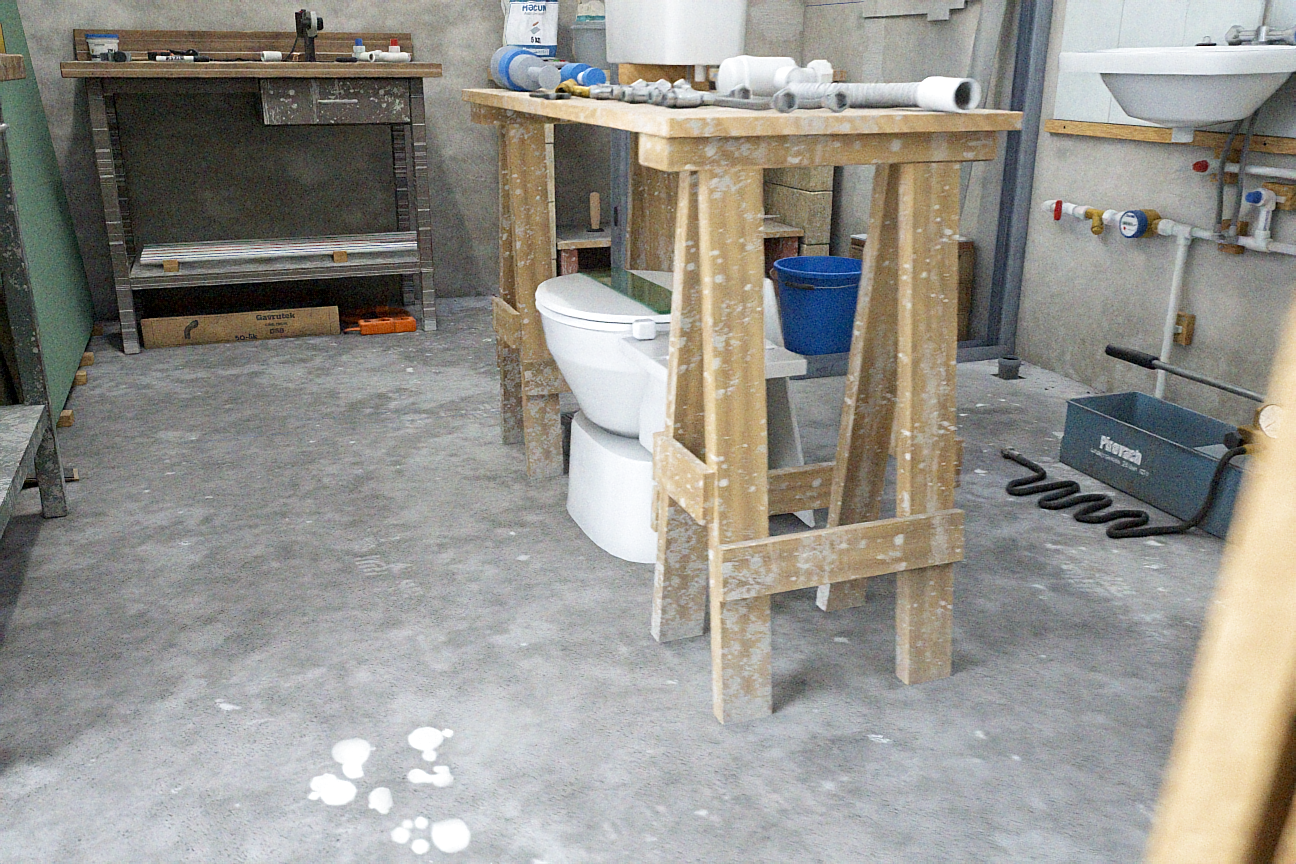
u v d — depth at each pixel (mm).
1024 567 1912
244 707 1490
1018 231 3128
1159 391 2680
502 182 2254
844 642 1664
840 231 4084
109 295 3616
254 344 3349
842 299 3174
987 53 3066
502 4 3695
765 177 4243
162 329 3292
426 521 2087
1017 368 3028
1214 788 352
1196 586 1846
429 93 3779
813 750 1404
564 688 1539
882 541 1471
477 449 2469
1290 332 2395
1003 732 1444
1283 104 2340
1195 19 2523
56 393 2601
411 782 1338
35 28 3329
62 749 1398
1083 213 2840
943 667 1567
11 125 2738
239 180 3651
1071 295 3003
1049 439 2554
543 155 2190
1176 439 2339
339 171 3752
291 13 3559
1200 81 2132
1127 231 2670
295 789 1324
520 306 2227
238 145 3619
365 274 3406
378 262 3429
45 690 1527
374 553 1952
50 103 3400
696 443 1535
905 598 1533
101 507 2143
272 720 1461
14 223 1926
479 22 3768
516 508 2149
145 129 3511
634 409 1914
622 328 1822
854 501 1680
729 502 1402
